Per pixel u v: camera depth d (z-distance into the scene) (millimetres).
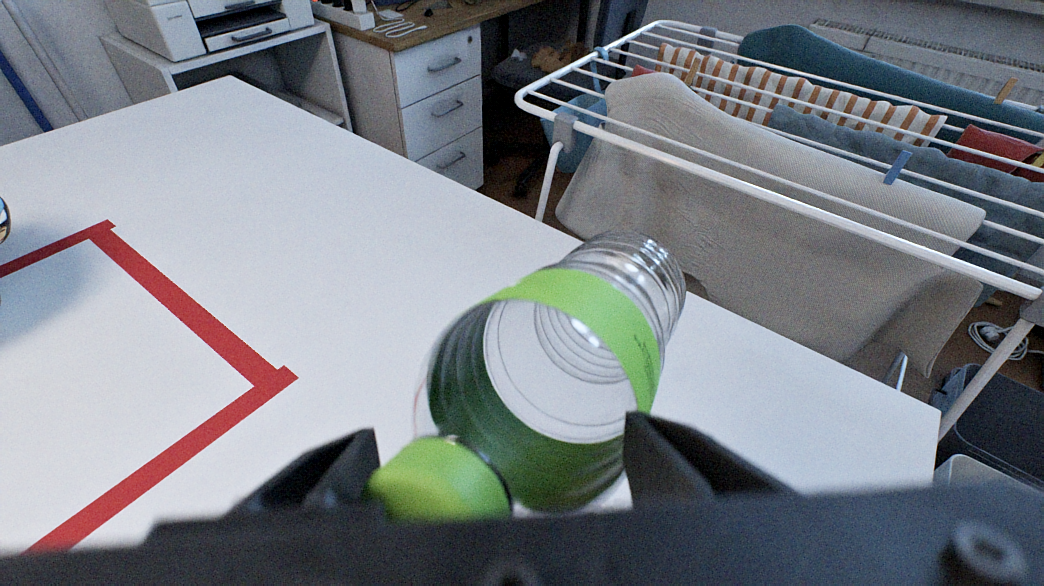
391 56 1474
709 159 720
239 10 1303
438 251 651
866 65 873
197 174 762
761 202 708
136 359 511
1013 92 1488
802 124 745
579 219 876
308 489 98
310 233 668
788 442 469
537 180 2282
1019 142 710
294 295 584
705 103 691
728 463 95
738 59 989
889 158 705
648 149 664
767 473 90
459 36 1642
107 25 1376
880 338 749
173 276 600
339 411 476
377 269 622
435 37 1536
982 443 1130
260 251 639
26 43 1265
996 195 650
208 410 472
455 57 1667
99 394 480
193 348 524
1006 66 1469
